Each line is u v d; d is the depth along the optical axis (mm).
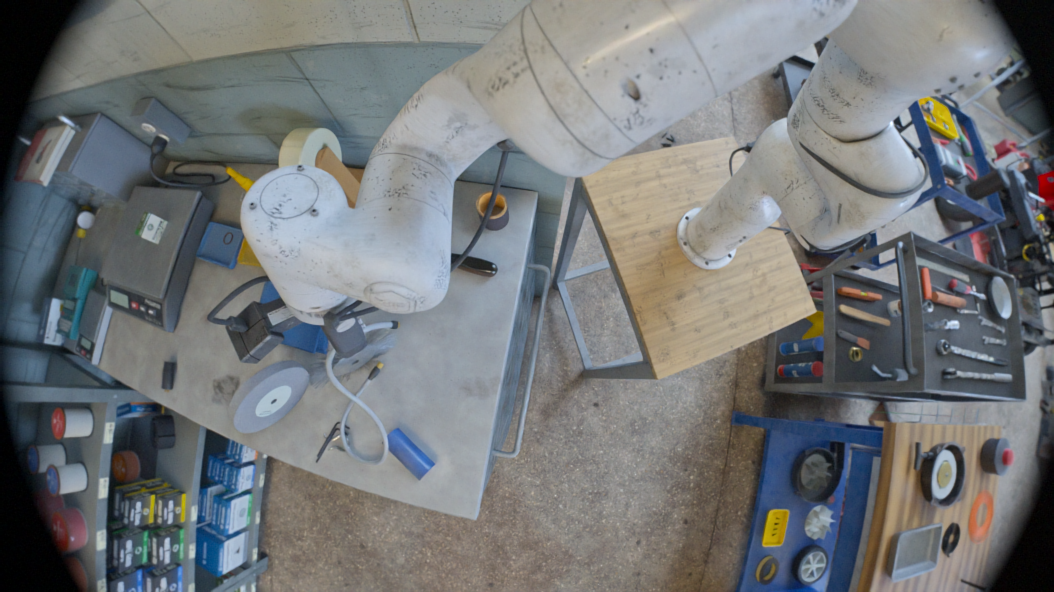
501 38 128
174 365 555
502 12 300
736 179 445
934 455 543
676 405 1424
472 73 141
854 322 1040
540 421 1407
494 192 286
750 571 1067
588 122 130
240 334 260
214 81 407
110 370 551
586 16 104
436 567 1248
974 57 81
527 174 606
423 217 221
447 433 551
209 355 570
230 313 592
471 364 579
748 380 1447
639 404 1425
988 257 1390
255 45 344
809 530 1082
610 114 126
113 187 538
